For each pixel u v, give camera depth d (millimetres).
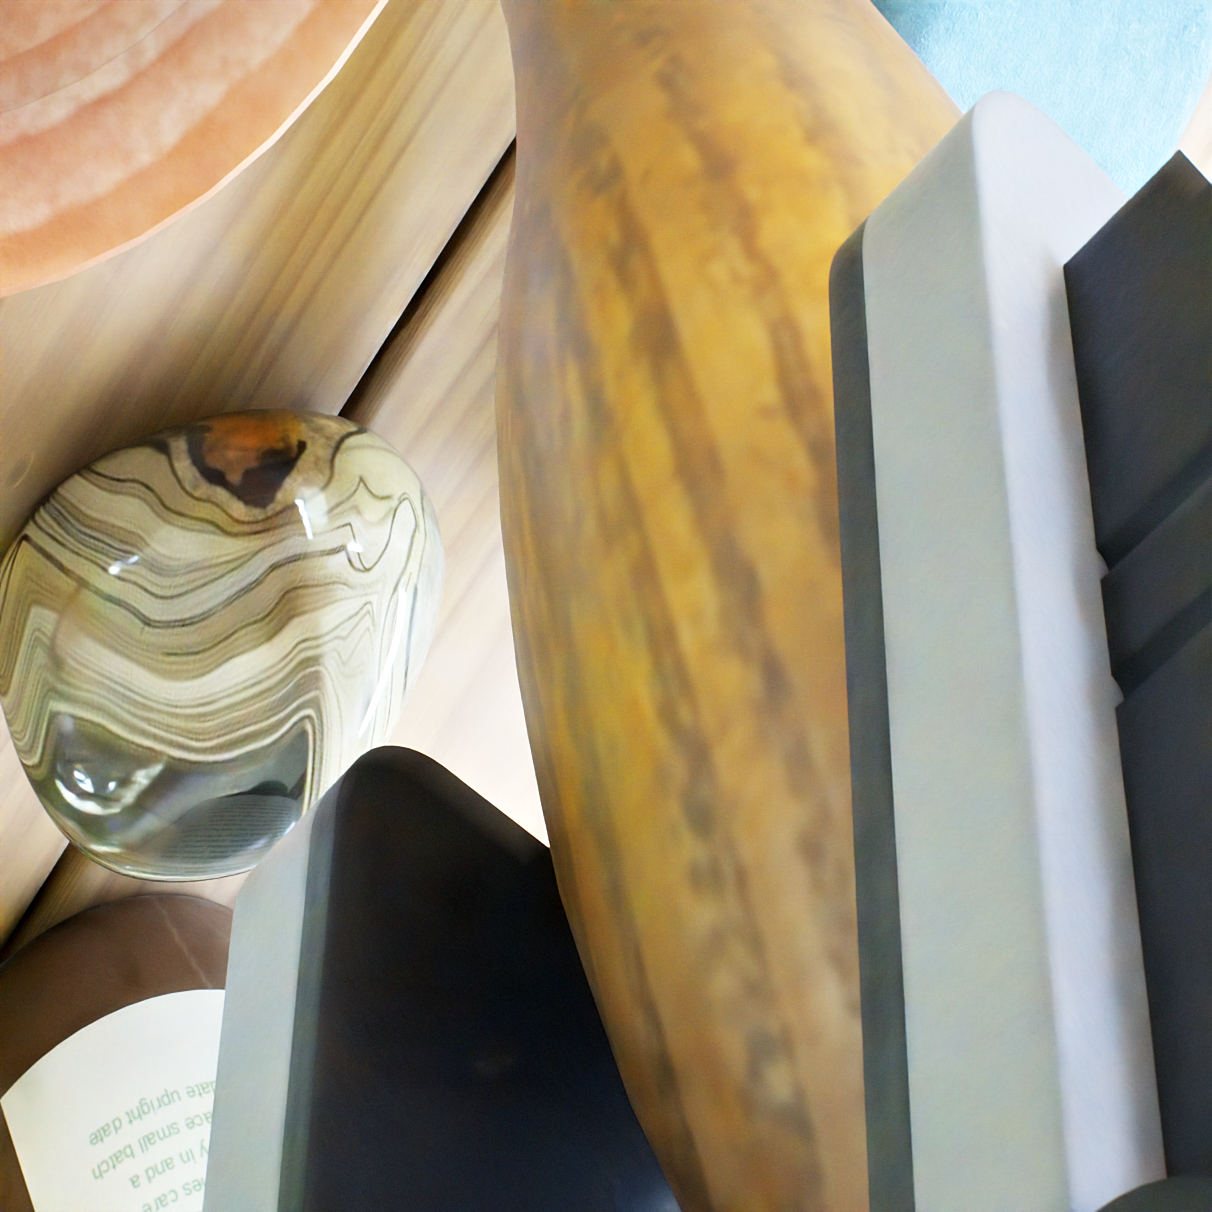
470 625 435
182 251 378
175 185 347
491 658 440
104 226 345
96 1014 413
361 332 398
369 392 406
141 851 381
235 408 395
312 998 106
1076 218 96
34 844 419
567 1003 115
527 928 116
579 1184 111
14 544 379
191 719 373
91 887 427
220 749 374
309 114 377
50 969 419
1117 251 92
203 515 372
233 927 114
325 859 110
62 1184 400
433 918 112
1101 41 382
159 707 372
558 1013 115
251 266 385
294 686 374
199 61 351
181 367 388
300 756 377
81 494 376
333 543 375
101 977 417
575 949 117
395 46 377
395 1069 107
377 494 381
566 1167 111
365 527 378
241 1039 109
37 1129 406
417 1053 108
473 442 417
